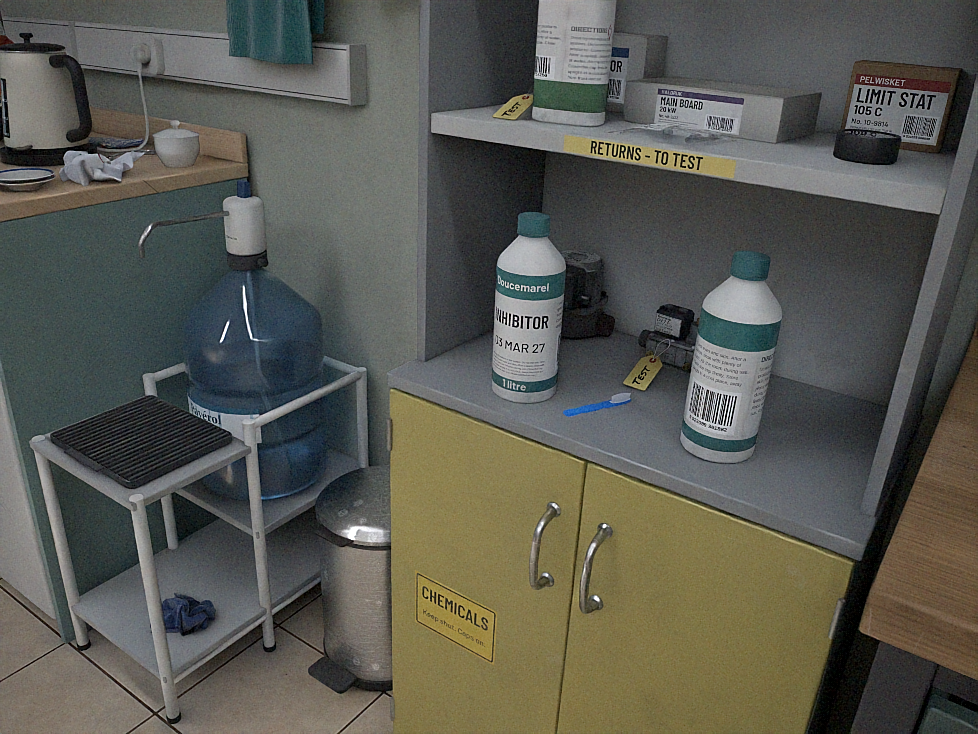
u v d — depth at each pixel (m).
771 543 0.853
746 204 1.107
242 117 1.677
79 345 1.487
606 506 0.965
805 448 0.968
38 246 1.375
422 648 1.265
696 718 0.989
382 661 1.538
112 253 1.492
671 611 0.959
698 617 0.939
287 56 1.415
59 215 1.390
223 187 1.656
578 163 1.235
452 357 1.167
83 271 1.455
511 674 1.162
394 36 1.390
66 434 1.423
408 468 1.148
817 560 0.828
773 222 1.094
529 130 0.937
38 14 1.990
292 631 1.705
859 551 0.799
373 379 1.699
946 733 0.571
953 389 0.854
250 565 1.716
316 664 1.566
